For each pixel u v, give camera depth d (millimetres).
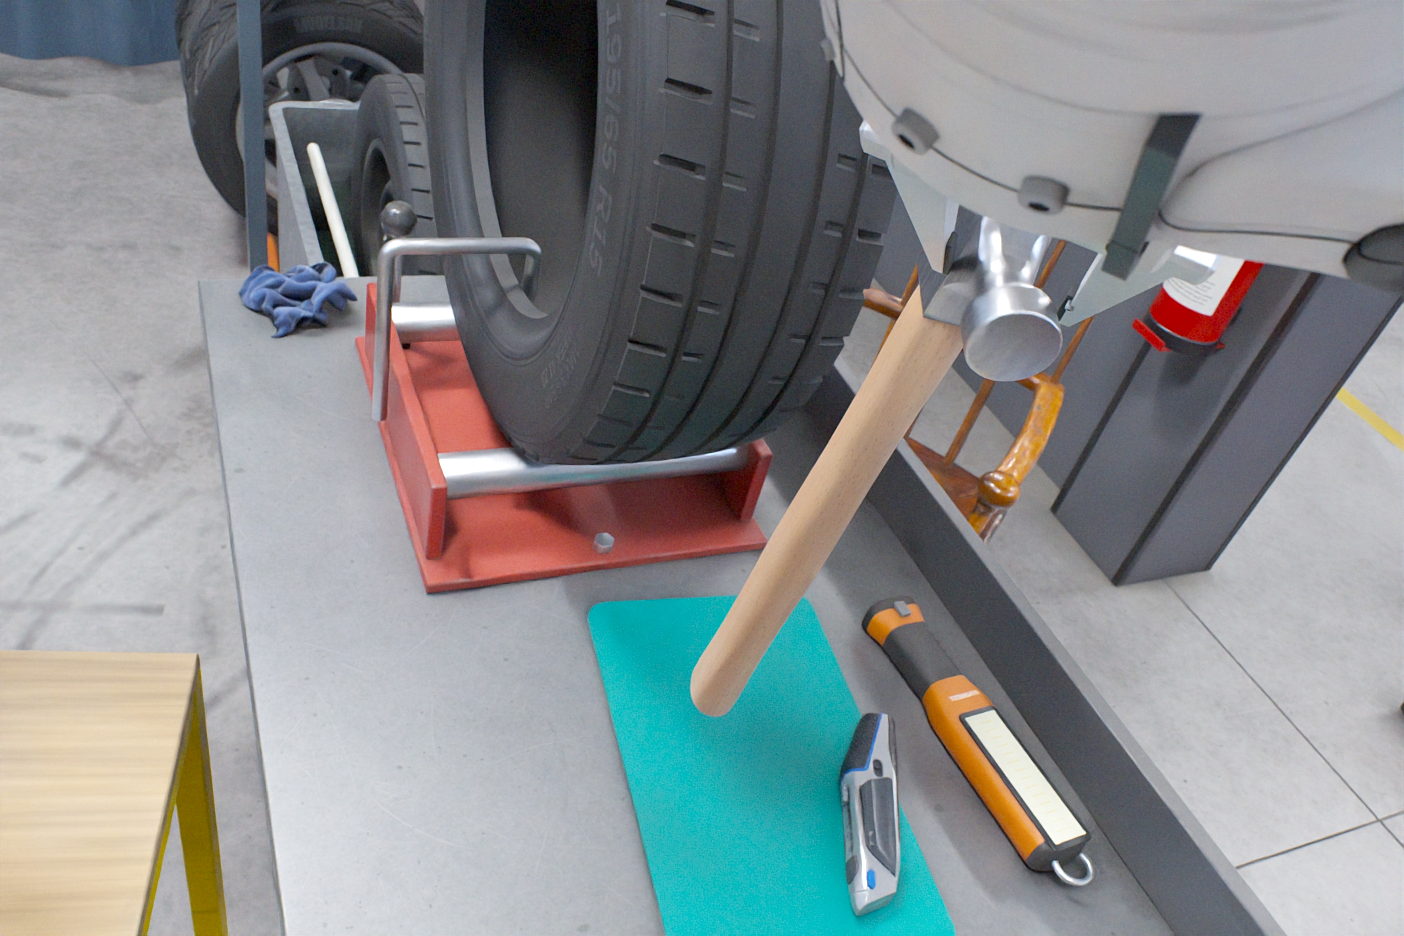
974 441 2932
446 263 1107
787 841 860
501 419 981
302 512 1022
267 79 2531
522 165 1207
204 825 982
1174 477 2410
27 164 2982
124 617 1951
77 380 2384
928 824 906
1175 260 242
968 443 2919
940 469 2059
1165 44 105
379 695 889
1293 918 1990
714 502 1137
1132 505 2525
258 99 2280
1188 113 114
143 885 728
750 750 919
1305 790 2232
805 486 470
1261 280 2175
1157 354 2422
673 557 1071
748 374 775
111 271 2702
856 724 964
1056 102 119
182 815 967
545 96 1205
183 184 3071
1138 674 2386
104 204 2914
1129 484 2528
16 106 3199
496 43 1167
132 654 859
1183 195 134
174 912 1589
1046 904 872
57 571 1996
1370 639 2648
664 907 798
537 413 873
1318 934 1975
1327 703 2443
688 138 643
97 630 1920
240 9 2156
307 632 921
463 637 951
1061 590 2544
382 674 905
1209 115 114
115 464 2223
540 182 1215
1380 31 103
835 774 918
